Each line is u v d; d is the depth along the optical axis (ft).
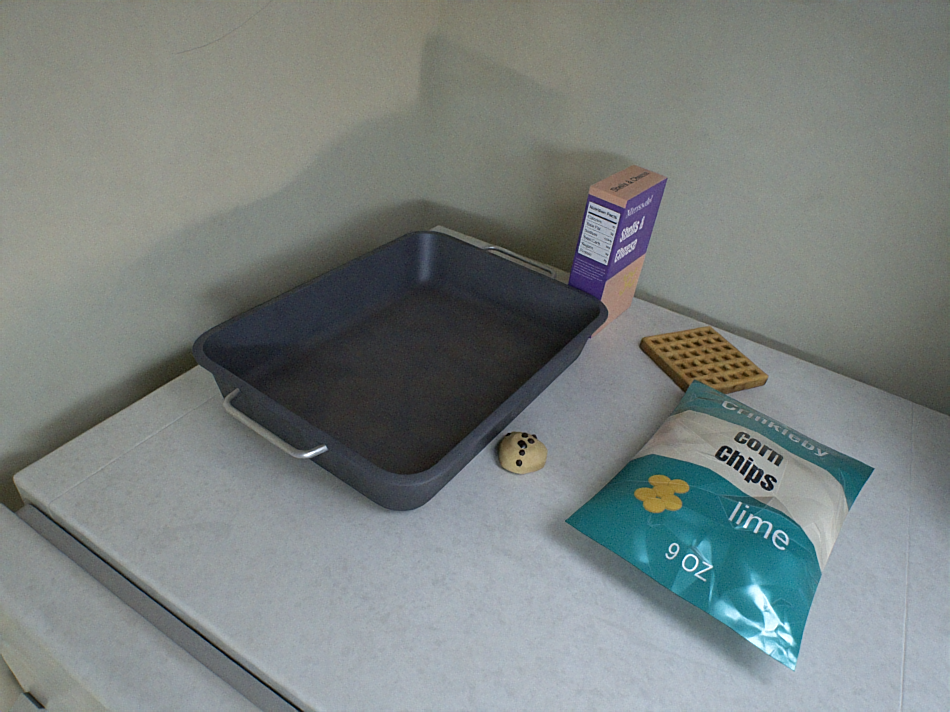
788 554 1.521
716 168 2.596
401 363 2.248
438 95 3.084
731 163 2.558
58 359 1.923
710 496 1.618
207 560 1.554
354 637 1.441
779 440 1.838
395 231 3.282
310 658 1.391
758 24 2.288
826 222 2.480
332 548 1.623
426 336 2.394
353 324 2.395
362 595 1.527
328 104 2.509
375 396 2.094
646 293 3.016
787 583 1.485
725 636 1.542
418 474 1.568
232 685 1.376
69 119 1.681
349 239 2.970
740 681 1.454
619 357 2.434
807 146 2.391
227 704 1.307
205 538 1.603
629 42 2.539
